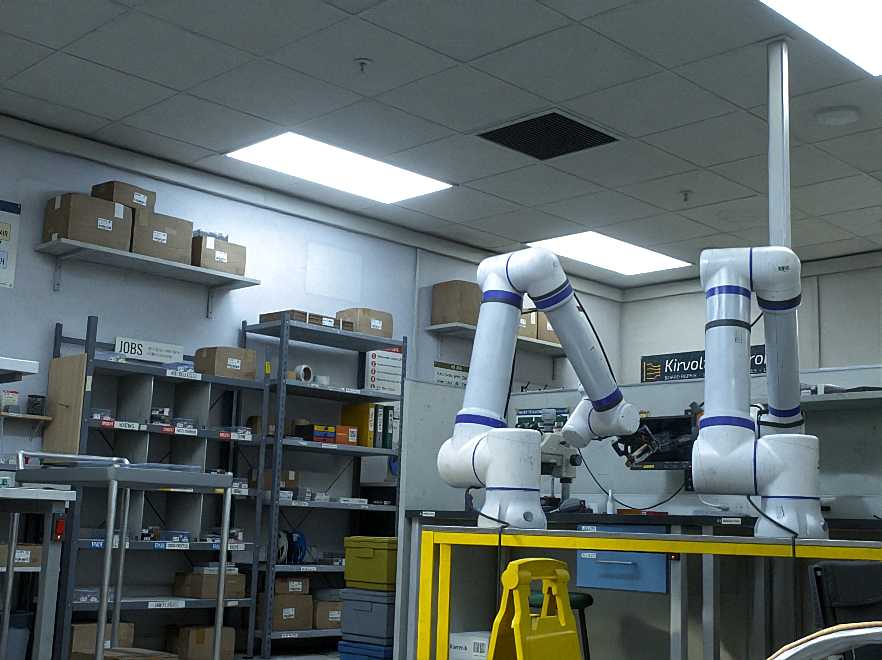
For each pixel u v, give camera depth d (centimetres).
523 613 208.2
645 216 696.2
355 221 709.3
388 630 464.2
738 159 585.7
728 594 422.5
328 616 624.6
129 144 597.0
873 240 732.0
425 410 478.7
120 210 570.2
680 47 454.4
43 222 569.8
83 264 582.7
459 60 474.8
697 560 387.2
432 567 315.1
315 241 691.2
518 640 205.3
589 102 515.8
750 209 673.4
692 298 856.6
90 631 527.3
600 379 360.8
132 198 578.0
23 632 498.4
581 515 400.5
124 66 494.0
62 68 498.7
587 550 398.1
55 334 564.9
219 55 478.6
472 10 428.7
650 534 307.2
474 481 339.1
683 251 777.9
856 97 498.7
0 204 554.8
